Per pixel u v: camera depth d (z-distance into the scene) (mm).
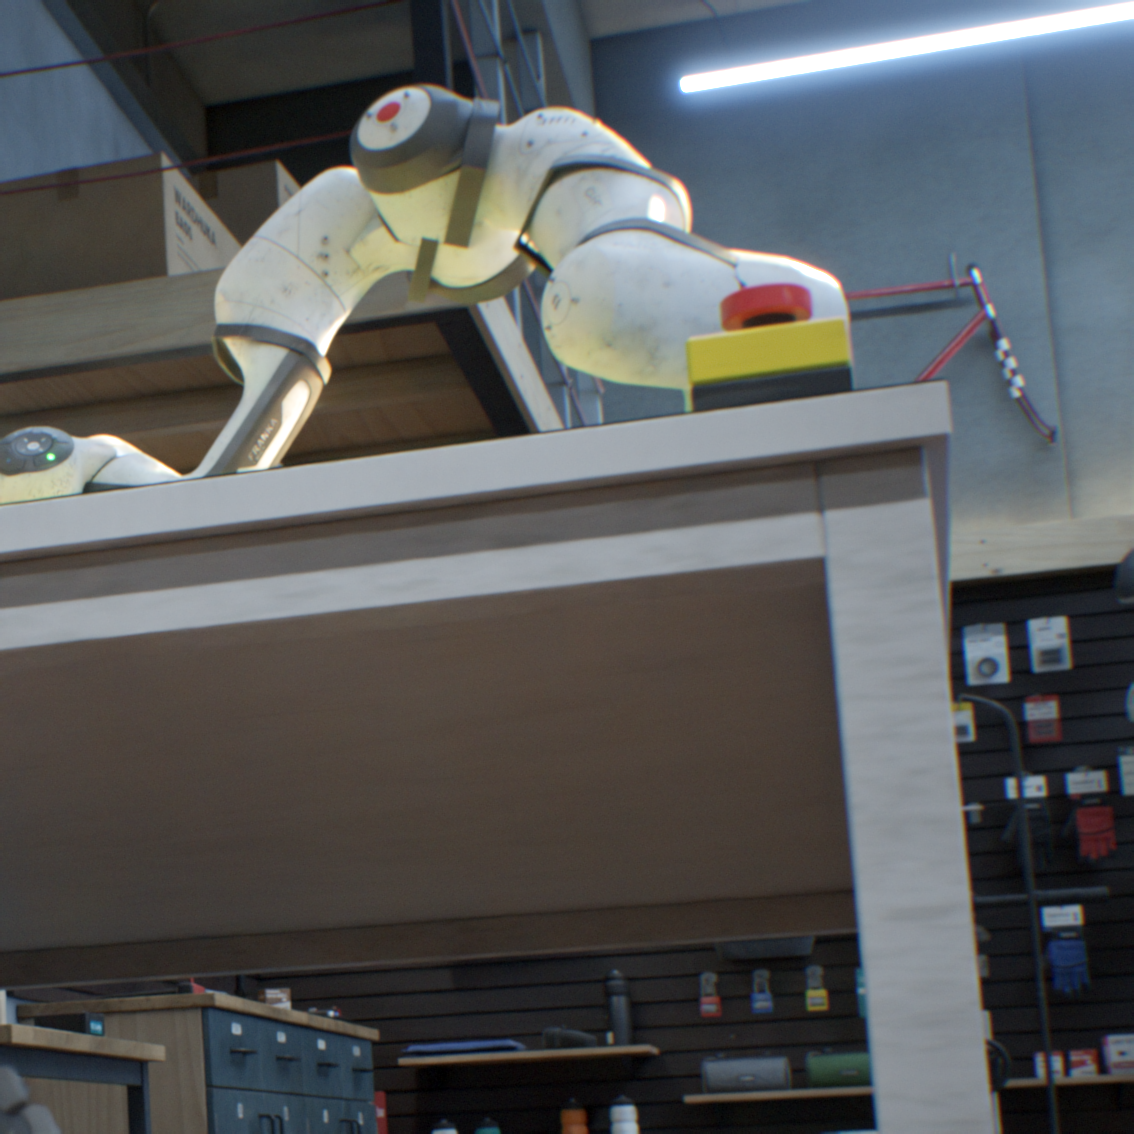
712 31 7860
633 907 2820
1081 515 7410
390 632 1335
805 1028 7361
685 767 1836
